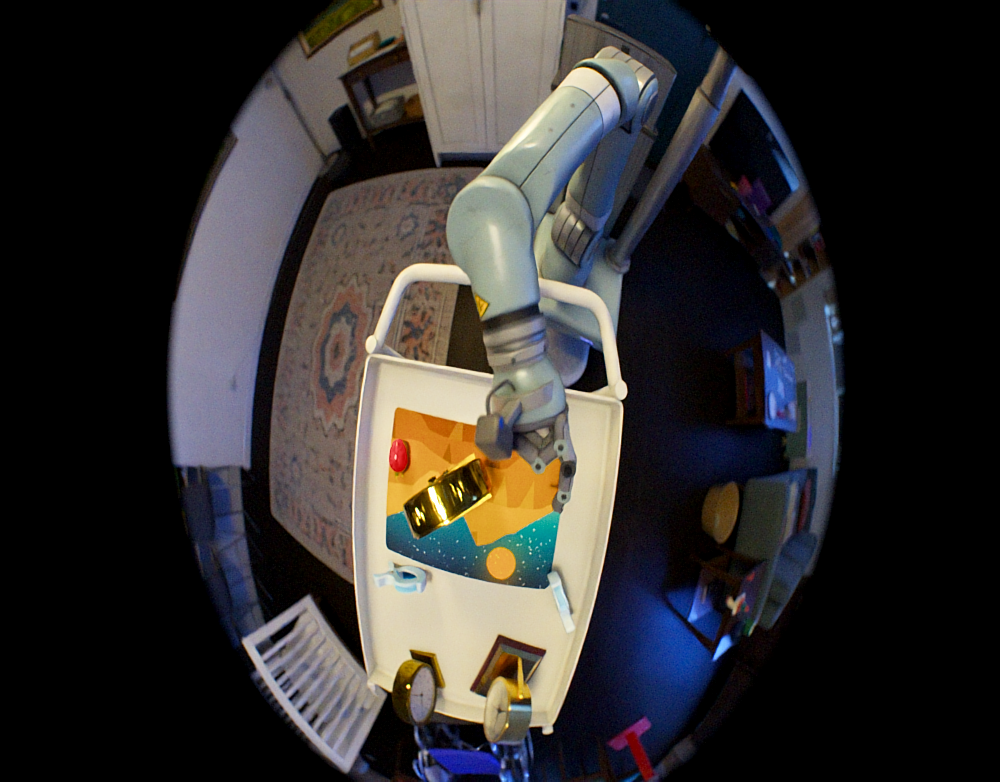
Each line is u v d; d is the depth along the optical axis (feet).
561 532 1.077
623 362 3.861
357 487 1.000
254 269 3.210
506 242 0.541
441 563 1.050
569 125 0.452
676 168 0.896
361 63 2.017
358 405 3.761
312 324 3.975
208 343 1.760
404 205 4.283
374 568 1.039
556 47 1.829
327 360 3.869
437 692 0.917
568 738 2.682
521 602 1.028
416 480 1.103
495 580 1.040
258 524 3.319
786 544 1.789
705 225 4.379
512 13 1.351
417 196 4.307
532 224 0.560
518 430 0.694
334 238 4.249
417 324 3.931
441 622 1.006
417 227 4.191
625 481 3.614
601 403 1.133
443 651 0.976
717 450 3.630
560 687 0.891
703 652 2.817
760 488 2.446
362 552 1.009
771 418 2.299
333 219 4.339
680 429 3.706
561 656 0.970
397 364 1.140
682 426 3.712
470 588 1.039
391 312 1.063
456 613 1.016
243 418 3.356
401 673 0.727
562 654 0.972
